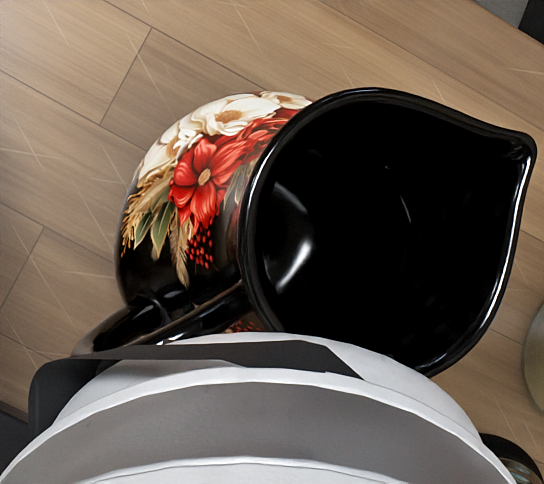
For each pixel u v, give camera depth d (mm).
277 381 110
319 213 367
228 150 297
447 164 257
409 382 147
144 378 147
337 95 234
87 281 360
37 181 365
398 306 260
